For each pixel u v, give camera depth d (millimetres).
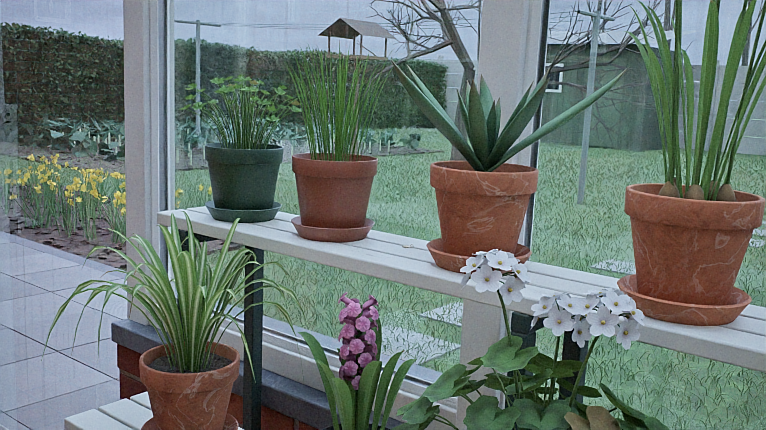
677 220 666
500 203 815
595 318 604
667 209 670
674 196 696
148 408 1106
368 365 769
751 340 650
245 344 871
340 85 1007
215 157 1052
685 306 673
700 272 678
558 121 828
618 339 599
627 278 764
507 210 821
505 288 629
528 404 641
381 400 790
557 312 676
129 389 1535
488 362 642
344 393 769
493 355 654
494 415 632
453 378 669
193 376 925
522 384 652
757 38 672
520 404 639
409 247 958
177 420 946
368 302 793
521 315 759
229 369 956
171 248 891
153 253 995
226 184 1059
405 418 652
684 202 661
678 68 723
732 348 638
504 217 823
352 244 961
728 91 642
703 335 658
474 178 804
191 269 893
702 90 723
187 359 978
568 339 870
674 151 726
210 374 934
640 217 693
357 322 775
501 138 812
